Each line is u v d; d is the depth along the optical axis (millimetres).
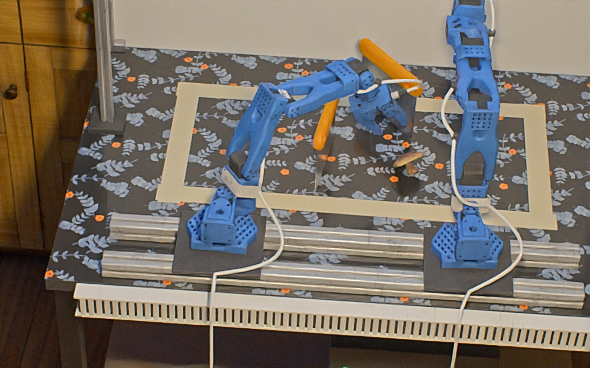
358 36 2717
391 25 2696
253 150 2260
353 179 2513
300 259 2368
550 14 2659
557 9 2651
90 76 3062
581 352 3346
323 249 2373
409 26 2695
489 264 2305
